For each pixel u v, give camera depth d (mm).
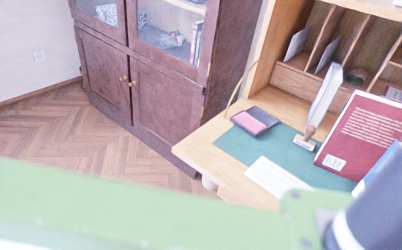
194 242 104
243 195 616
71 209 108
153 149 1720
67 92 2118
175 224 109
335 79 753
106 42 1489
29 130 1728
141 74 1425
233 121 829
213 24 979
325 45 1020
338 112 946
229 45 1129
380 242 84
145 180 1528
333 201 127
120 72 1551
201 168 670
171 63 1222
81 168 1538
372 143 617
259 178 662
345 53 1054
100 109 1962
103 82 1738
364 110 586
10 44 1742
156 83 1376
